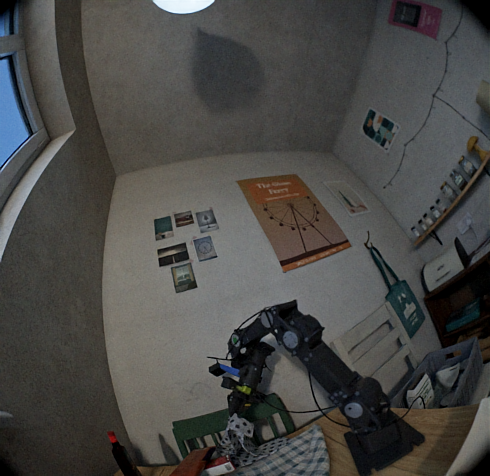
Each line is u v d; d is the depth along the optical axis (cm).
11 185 29.0
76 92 48.3
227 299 76.1
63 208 49.3
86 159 69.6
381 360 60.6
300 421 47.3
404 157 97.2
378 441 13.1
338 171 148.7
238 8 50.5
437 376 30.3
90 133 72.0
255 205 109.3
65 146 48.8
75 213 58.3
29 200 29.9
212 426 41.1
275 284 82.0
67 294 43.6
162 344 62.1
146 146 111.5
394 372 55.9
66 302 41.8
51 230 40.9
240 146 140.3
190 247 89.1
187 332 66.4
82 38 32.8
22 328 19.4
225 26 60.3
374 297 80.5
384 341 59.7
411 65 52.2
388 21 39.2
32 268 29.1
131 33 46.2
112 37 42.8
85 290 56.1
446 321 64.6
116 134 94.3
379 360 60.7
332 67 93.9
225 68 85.1
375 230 109.7
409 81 62.3
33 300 26.6
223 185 118.2
